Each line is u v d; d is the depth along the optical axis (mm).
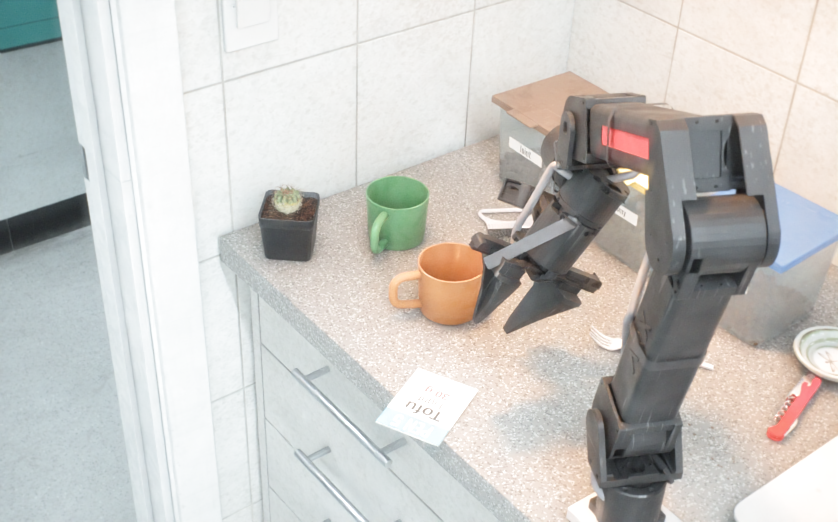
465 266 1407
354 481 1530
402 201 1535
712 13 1537
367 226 1539
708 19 1546
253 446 1777
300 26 1438
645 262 1000
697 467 1200
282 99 1477
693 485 1179
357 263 1470
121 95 1328
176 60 1331
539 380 1301
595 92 1591
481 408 1259
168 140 1380
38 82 2822
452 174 1657
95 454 2428
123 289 1520
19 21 2597
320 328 1361
